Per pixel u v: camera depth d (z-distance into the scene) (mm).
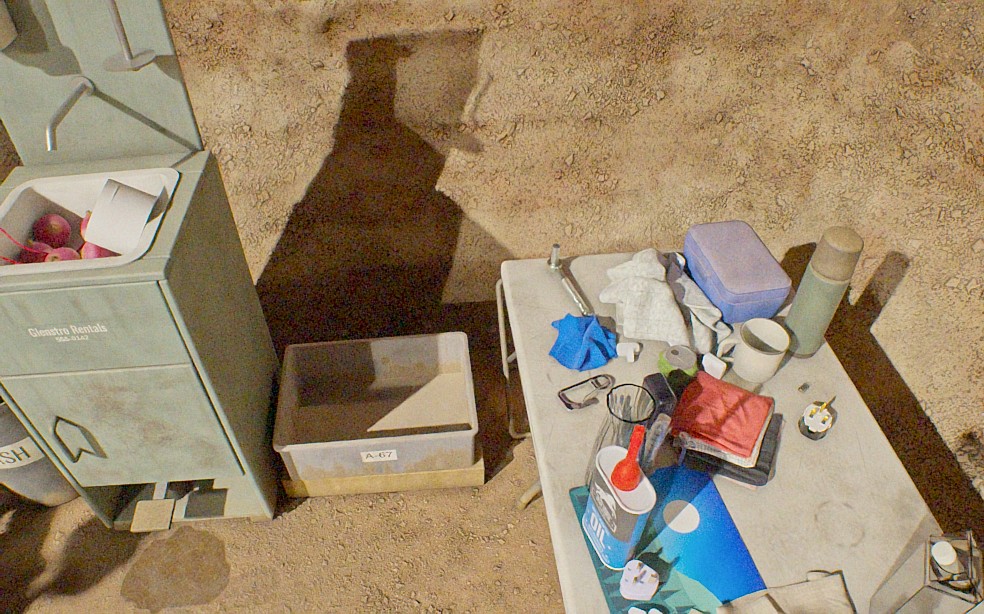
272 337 2156
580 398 1139
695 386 1141
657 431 988
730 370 1189
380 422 1875
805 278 1125
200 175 1350
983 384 1417
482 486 1835
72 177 1334
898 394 1610
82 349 1216
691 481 1015
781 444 1070
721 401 1108
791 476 1024
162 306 1171
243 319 1594
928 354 1567
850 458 1048
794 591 882
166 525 1554
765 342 1198
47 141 1147
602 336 1216
